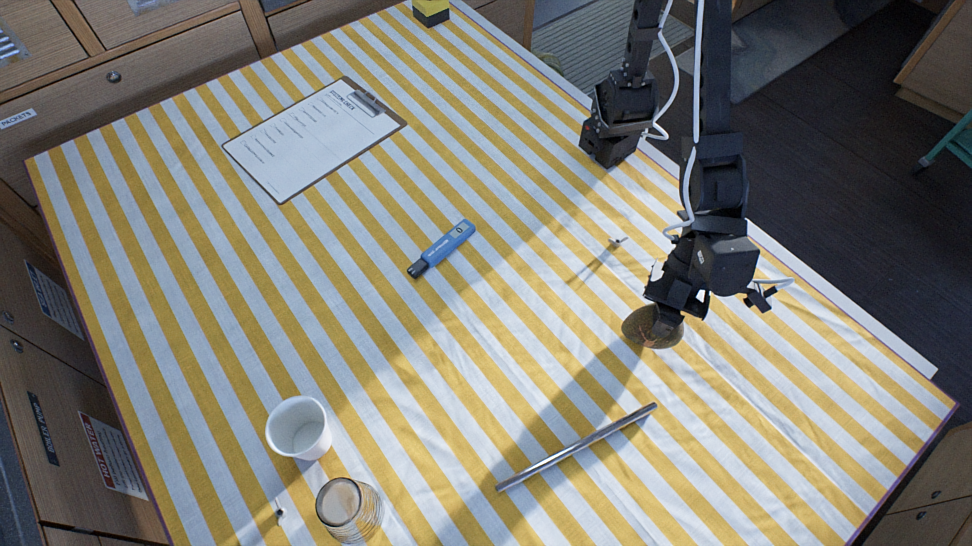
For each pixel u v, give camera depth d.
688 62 2.561
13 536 0.600
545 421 0.776
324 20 1.361
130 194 1.007
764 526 0.700
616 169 1.049
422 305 0.880
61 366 0.985
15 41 0.980
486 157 1.064
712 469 0.740
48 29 1.002
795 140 2.284
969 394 1.663
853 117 2.369
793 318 0.870
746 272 0.660
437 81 1.191
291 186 1.013
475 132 1.103
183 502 0.711
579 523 0.702
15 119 1.067
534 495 0.720
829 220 2.045
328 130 1.097
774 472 0.738
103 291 0.890
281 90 1.172
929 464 1.435
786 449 0.755
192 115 1.127
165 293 0.888
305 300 0.883
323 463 0.741
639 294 0.894
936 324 1.800
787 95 2.446
